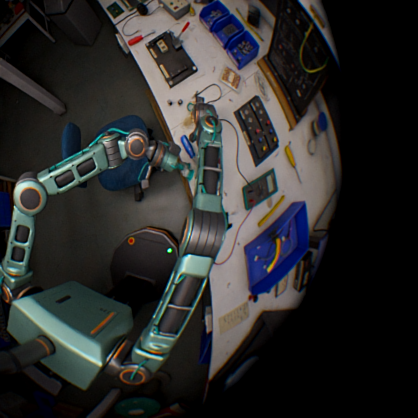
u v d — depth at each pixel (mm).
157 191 1421
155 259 1042
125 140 504
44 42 3109
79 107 2205
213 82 647
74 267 1646
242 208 443
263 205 374
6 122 3091
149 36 924
